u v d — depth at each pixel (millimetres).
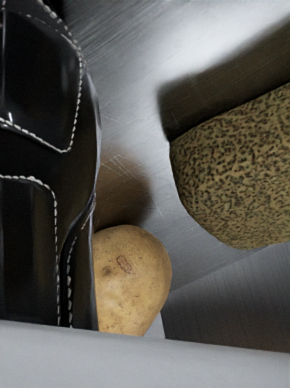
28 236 163
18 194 167
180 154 334
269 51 309
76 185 205
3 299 146
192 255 454
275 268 452
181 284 487
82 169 213
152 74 308
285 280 443
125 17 279
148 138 345
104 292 365
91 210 222
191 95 324
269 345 430
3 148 178
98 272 366
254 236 361
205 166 322
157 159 361
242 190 324
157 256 375
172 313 486
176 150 337
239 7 285
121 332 379
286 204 339
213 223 340
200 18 286
